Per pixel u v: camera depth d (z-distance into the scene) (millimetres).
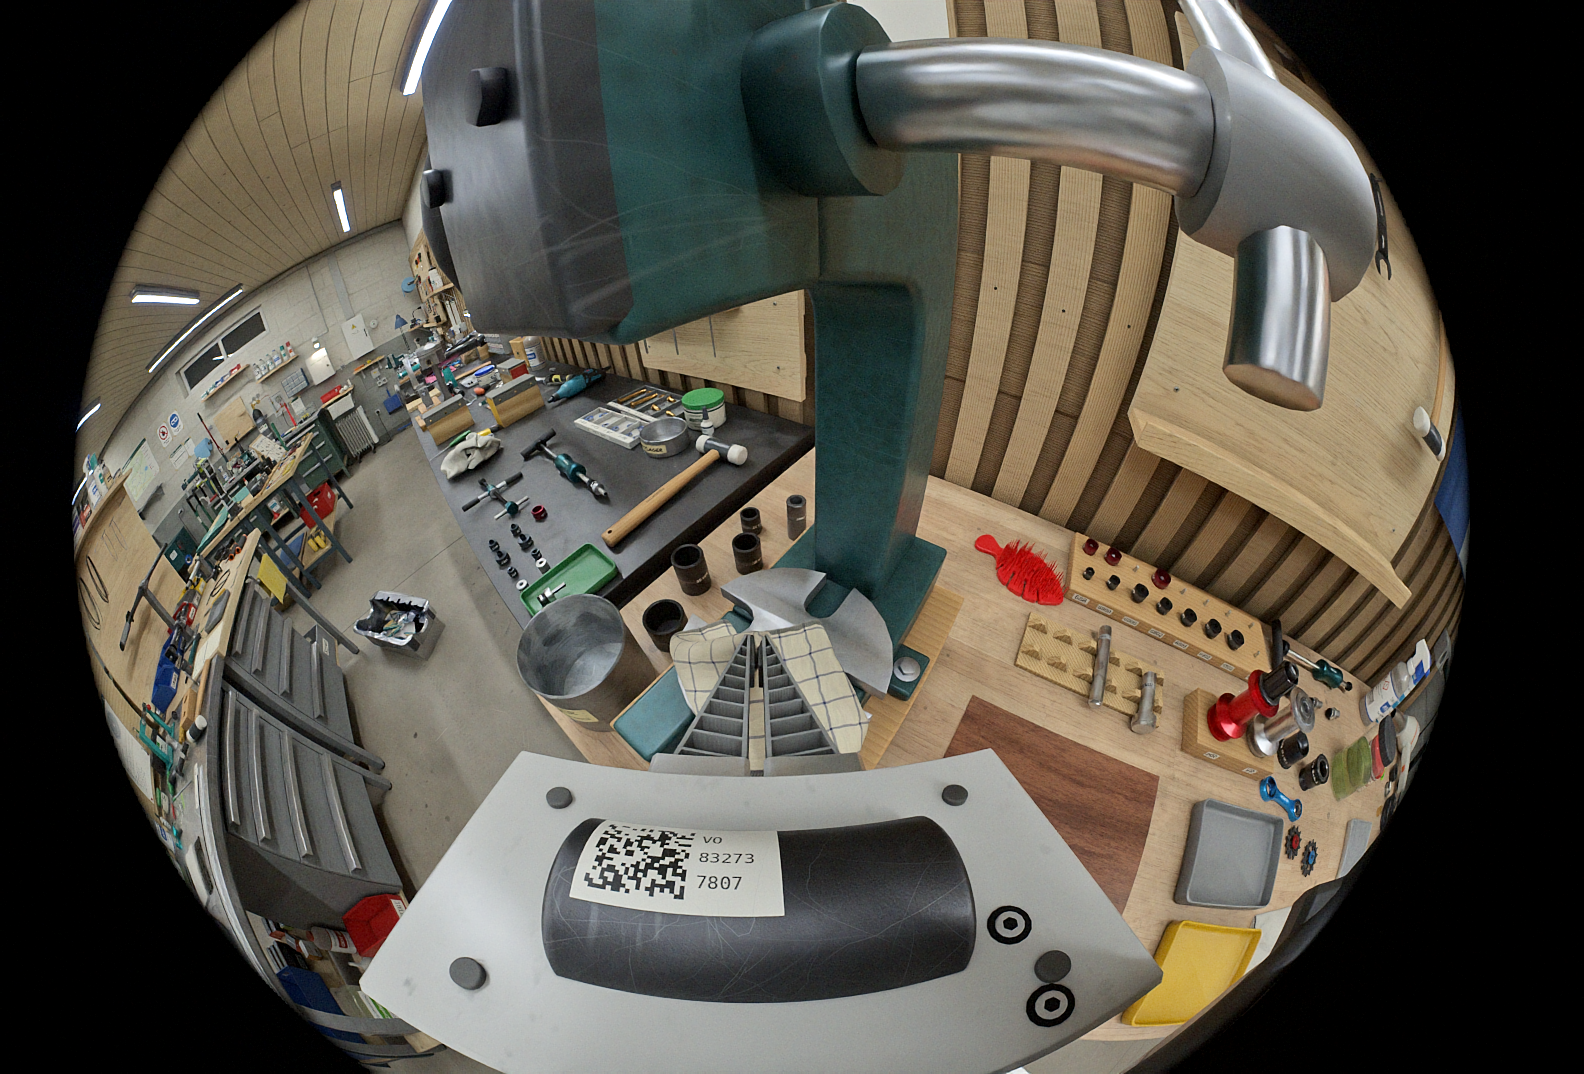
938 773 75
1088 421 450
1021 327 457
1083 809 244
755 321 693
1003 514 597
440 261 81
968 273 460
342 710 857
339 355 2640
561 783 68
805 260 76
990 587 488
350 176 1047
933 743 341
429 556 1866
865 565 287
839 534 286
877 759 258
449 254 81
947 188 131
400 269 2854
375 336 2960
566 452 809
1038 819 54
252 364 1643
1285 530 259
